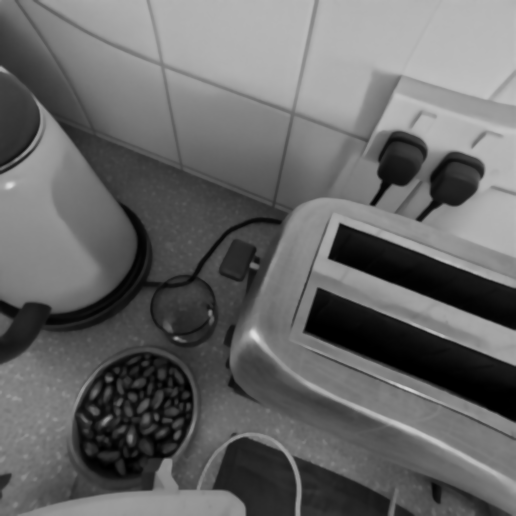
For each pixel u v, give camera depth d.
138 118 0.429
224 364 0.370
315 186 0.406
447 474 0.222
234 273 0.246
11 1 0.370
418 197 0.359
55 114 0.496
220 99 0.351
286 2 0.251
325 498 0.323
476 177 0.260
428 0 0.224
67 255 0.284
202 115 0.381
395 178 0.284
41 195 0.235
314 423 0.277
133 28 0.322
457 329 0.214
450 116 0.247
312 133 0.342
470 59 0.240
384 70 0.263
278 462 0.332
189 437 0.296
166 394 0.315
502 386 0.243
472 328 0.215
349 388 0.191
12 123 0.215
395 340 0.245
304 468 0.332
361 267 0.285
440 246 0.244
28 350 0.356
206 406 0.349
